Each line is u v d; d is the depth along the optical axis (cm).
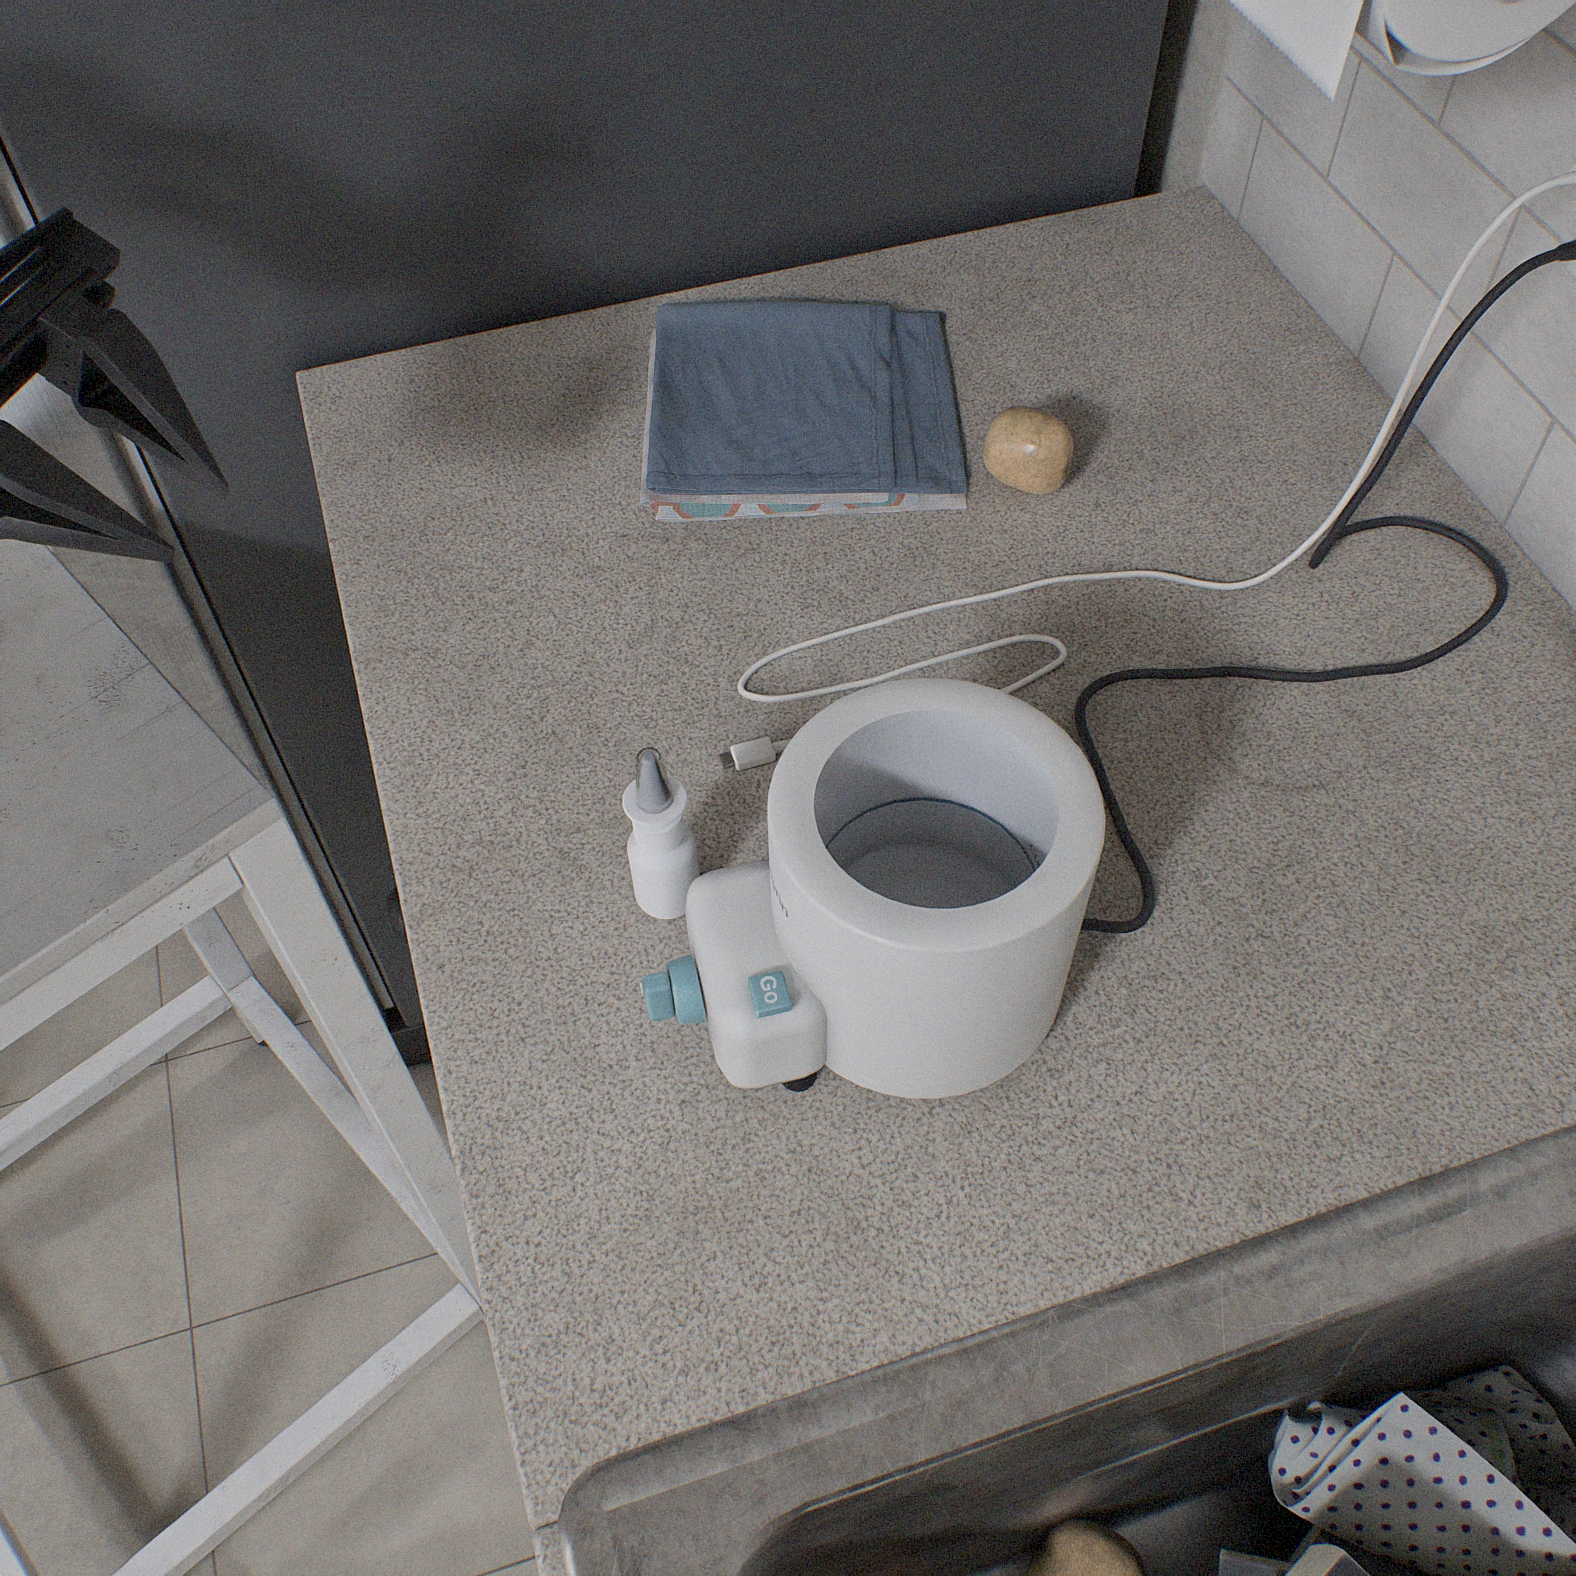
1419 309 84.5
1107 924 66.0
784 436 86.6
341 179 85.1
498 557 82.3
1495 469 81.9
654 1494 53.9
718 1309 58.0
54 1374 145.5
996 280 96.5
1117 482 85.2
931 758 60.8
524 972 67.0
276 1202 155.7
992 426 82.3
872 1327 57.5
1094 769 72.7
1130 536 82.6
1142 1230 59.6
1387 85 82.0
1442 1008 65.2
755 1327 57.6
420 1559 135.5
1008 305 95.0
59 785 77.7
